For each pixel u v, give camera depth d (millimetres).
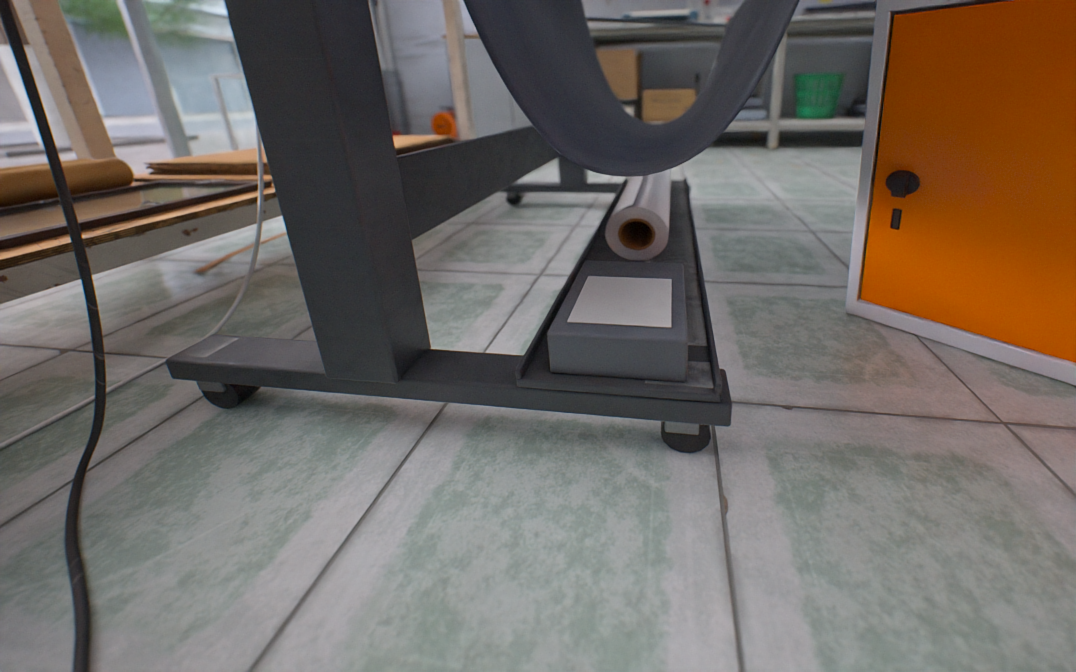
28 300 721
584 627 262
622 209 617
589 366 373
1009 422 415
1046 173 410
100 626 268
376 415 442
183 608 276
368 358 384
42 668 248
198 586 289
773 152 2276
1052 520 321
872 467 369
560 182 1220
